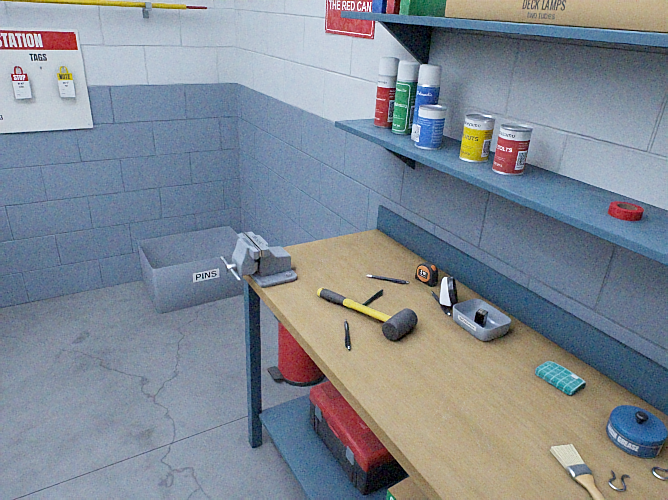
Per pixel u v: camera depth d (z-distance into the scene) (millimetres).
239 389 2413
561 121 1252
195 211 3286
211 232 3359
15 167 2668
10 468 1950
